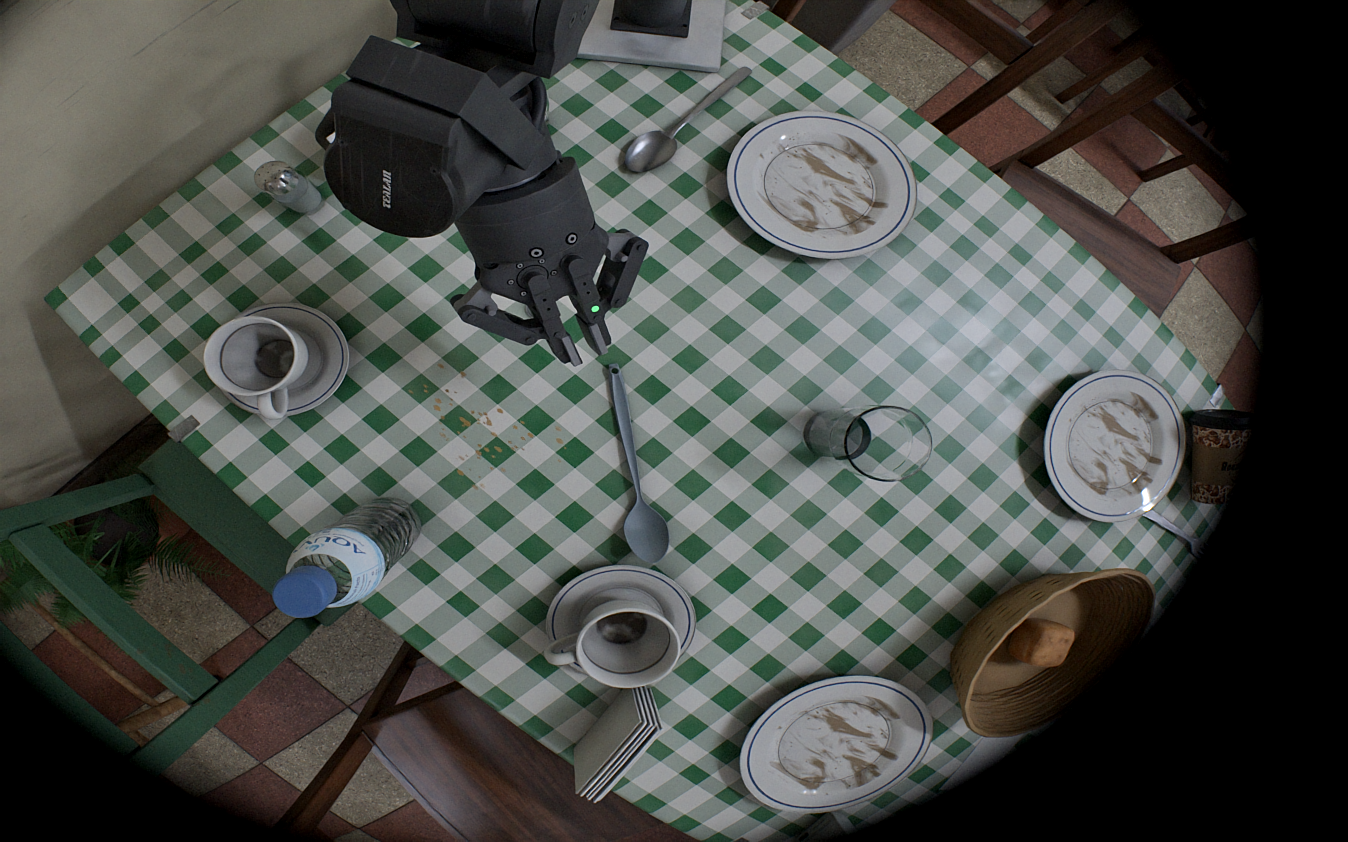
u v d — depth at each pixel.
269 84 0.649
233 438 0.543
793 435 0.547
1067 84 1.434
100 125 0.532
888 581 0.525
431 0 0.216
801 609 0.521
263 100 0.665
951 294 0.569
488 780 0.760
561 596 0.507
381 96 0.204
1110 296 0.570
